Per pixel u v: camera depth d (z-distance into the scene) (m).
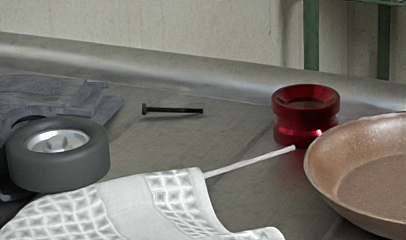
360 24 2.147
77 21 1.202
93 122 0.629
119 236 0.568
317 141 0.641
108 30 1.268
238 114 0.745
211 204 0.627
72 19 1.192
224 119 0.738
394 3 1.618
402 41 2.120
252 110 0.751
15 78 0.774
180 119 0.741
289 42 1.826
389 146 0.668
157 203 0.596
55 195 0.597
